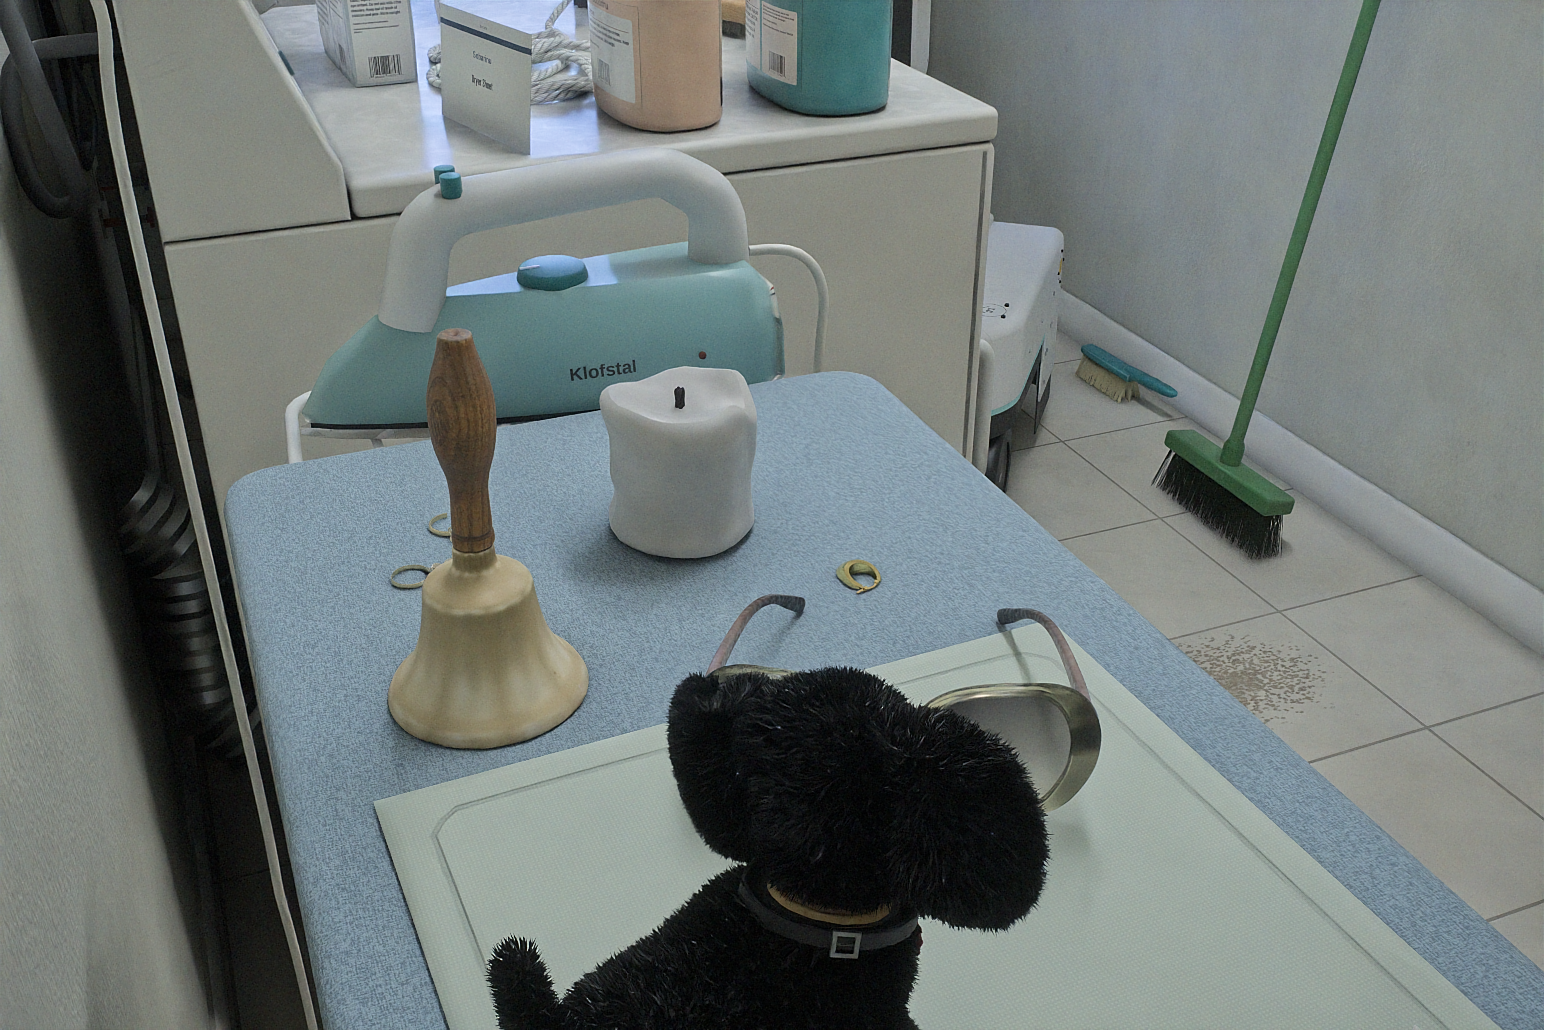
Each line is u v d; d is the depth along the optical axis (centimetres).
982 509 76.6
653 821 56.0
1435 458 231.2
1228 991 48.8
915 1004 48.4
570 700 61.8
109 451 170.6
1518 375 213.6
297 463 81.1
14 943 61.2
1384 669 214.9
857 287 133.0
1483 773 195.0
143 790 129.5
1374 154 231.1
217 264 111.4
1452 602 230.0
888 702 39.2
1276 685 211.6
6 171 119.6
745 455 71.9
